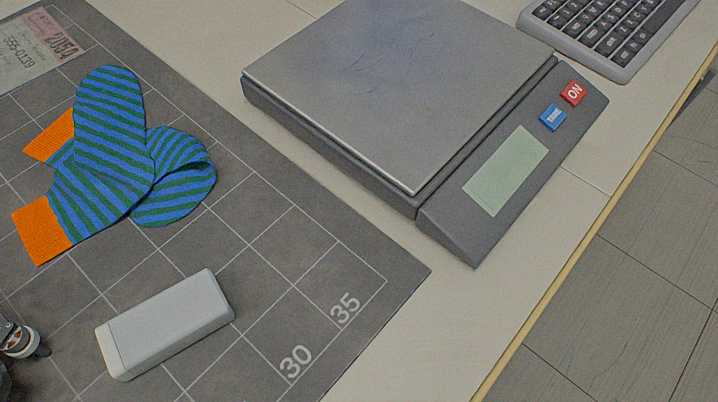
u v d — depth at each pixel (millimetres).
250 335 316
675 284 1323
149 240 354
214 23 501
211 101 433
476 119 378
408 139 365
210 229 360
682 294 1306
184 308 301
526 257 355
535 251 358
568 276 1332
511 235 365
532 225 371
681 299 1298
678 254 1375
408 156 356
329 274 341
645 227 1423
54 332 315
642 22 490
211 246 352
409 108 383
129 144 398
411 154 357
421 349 317
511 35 436
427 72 407
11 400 291
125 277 338
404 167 351
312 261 347
